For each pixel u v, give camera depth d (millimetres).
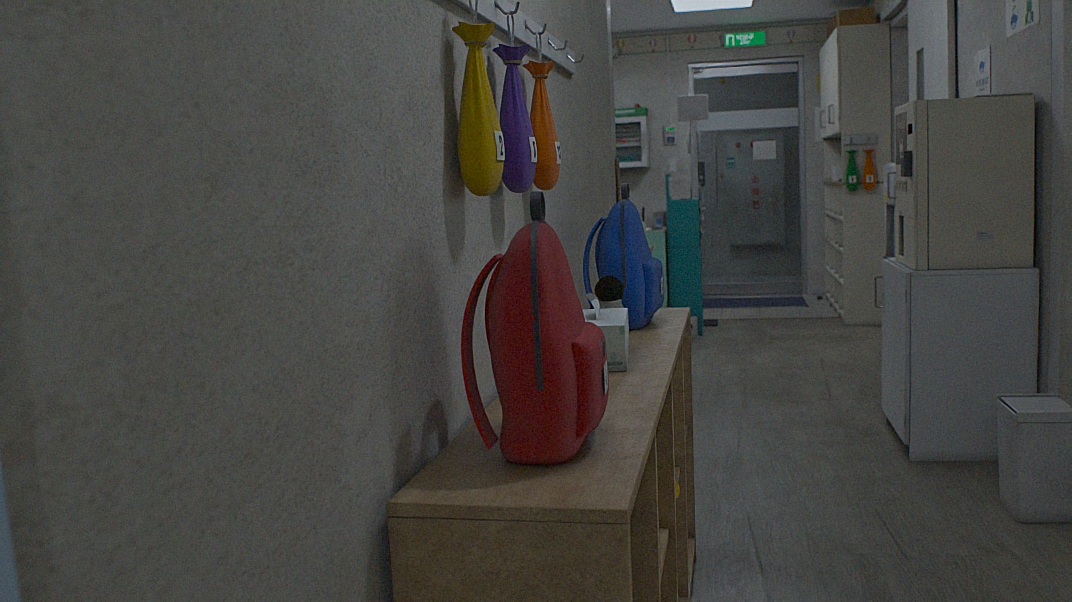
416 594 1095
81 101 606
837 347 5754
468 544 1072
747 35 8018
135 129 663
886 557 2612
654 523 1429
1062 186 3070
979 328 3350
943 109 3297
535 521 1053
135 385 658
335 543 983
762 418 4183
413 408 1233
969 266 3349
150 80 681
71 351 593
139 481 659
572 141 2518
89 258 612
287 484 881
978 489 3113
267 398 847
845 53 6304
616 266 2209
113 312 636
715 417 4243
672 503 1831
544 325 1169
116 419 636
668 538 1842
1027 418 2744
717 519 2982
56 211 582
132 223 658
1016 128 3255
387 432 1139
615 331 1756
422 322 1277
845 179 6371
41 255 568
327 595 960
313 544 932
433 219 1333
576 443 1208
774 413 4258
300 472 908
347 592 1009
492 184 1424
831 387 4707
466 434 1371
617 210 2240
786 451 3669
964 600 2318
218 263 771
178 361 711
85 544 600
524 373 1169
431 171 1329
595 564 1044
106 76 632
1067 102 2993
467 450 1287
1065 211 3046
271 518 848
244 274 812
